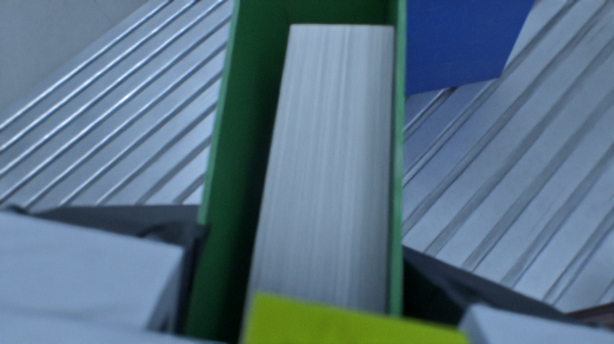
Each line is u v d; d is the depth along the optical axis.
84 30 1.339
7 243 0.062
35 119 0.505
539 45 0.448
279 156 0.119
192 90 0.490
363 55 0.131
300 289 0.103
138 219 0.091
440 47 0.379
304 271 0.105
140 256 0.067
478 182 0.389
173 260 0.068
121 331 0.052
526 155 0.394
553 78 0.427
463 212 0.391
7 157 0.485
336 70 0.130
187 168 0.442
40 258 0.061
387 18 0.201
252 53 0.146
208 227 0.099
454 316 0.081
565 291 0.338
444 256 0.364
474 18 0.351
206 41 0.522
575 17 0.457
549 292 0.350
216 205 0.108
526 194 0.390
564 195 0.372
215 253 0.108
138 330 0.053
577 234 0.356
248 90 0.141
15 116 0.514
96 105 0.501
